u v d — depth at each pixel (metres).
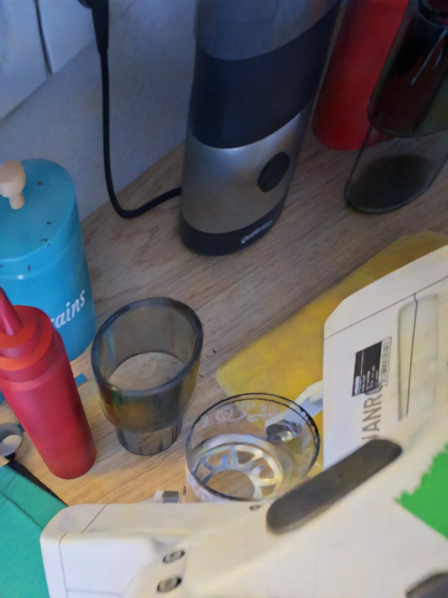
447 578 0.095
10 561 0.394
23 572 0.387
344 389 0.281
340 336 0.291
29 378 0.278
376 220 0.422
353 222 0.428
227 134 0.364
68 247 0.363
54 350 0.276
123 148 0.487
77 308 0.413
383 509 0.096
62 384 0.296
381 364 0.266
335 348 0.292
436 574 0.096
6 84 0.394
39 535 0.395
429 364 0.249
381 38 0.390
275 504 0.121
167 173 0.503
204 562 0.119
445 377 0.230
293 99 0.350
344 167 0.446
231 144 0.368
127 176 0.512
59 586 0.208
